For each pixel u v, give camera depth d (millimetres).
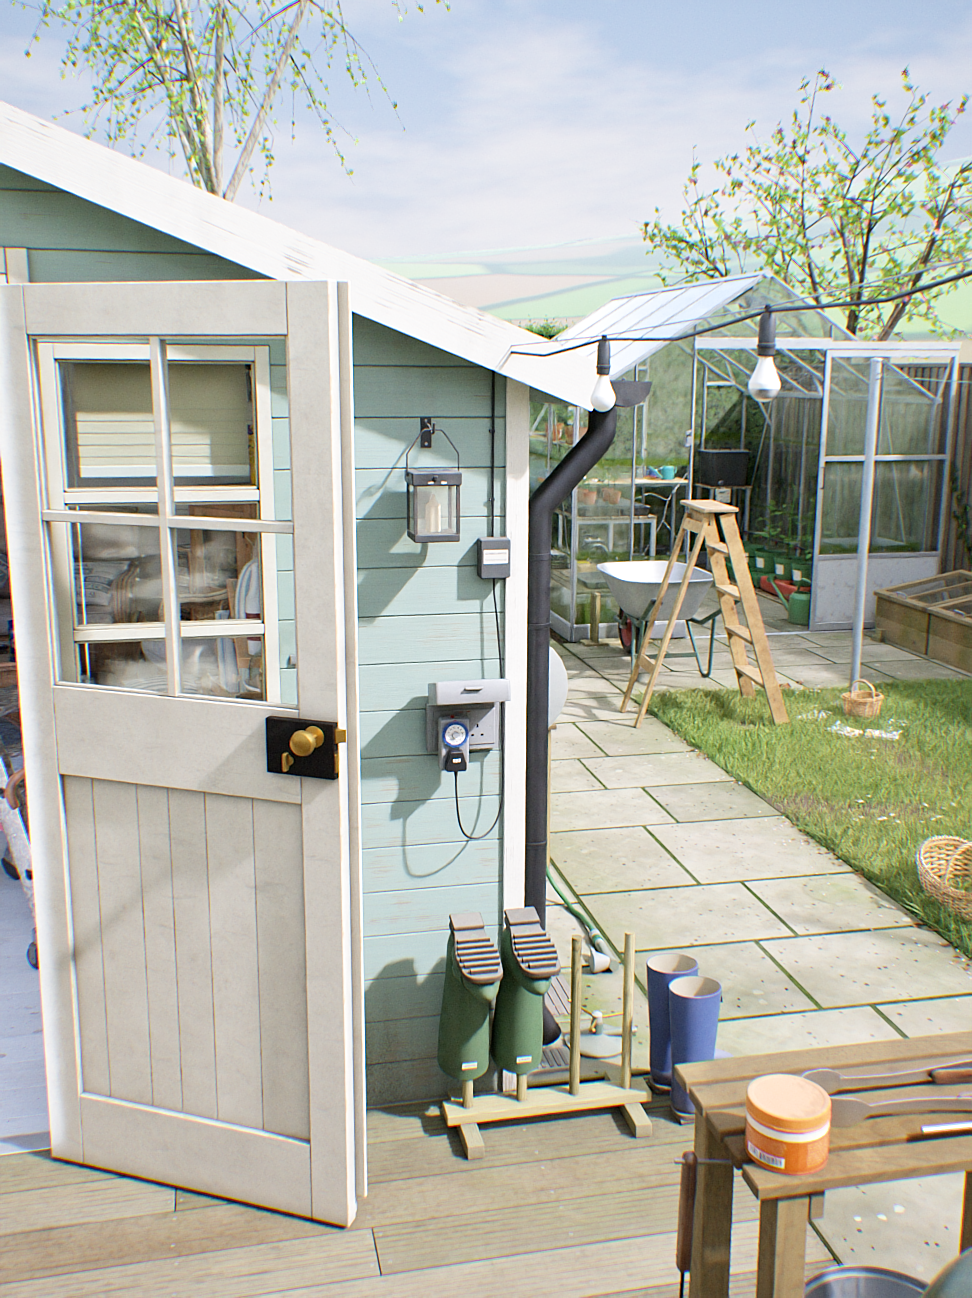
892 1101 1715
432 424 2800
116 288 2407
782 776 5568
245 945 2627
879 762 5724
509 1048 2988
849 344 8347
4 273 2551
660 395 11684
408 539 2842
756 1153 1576
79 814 2702
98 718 2621
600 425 2955
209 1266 2569
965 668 7631
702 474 11482
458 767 2880
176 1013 2722
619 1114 3085
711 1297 1830
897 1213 2738
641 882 4465
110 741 2622
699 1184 1807
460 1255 2603
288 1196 2703
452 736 2879
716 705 6684
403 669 2902
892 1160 1589
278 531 2400
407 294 2618
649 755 5931
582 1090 3076
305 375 2314
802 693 6980
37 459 2549
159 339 2405
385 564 2842
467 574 2888
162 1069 2765
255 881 2589
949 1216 2731
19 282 2551
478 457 2838
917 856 4328
